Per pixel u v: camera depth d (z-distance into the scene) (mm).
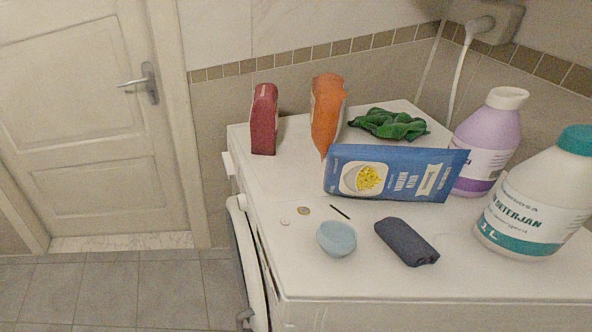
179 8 890
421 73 898
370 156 608
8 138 1470
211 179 1281
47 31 1110
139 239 1745
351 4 818
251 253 834
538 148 637
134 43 1086
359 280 558
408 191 621
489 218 521
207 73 999
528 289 480
